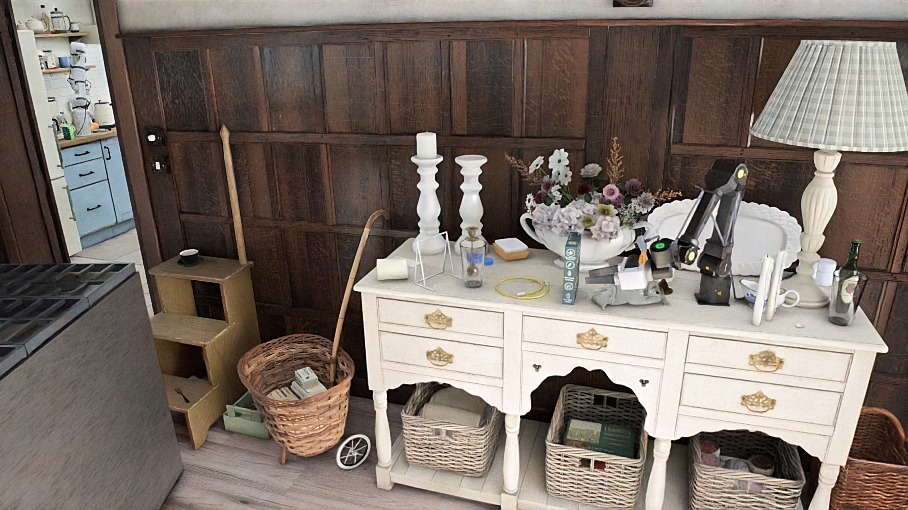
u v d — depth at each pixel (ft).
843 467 6.431
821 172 5.624
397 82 7.684
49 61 16.288
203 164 9.050
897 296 6.709
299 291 9.308
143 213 9.649
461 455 7.353
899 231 6.465
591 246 6.623
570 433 7.699
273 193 8.795
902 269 6.575
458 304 6.396
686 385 5.919
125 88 8.919
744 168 5.544
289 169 8.615
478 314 6.365
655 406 6.105
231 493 7.615
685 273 6.779
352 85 7.884
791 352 5.487
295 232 8.956
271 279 9.401
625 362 6.035
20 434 4.933
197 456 8.296
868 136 4.887
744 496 6.374
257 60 8.140
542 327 6.188
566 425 8.138
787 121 5.255
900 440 6.409
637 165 7.106
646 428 6.222
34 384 5.130
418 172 7.262
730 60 6.439
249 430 8.693
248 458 8.255
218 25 8.247
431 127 7.752
